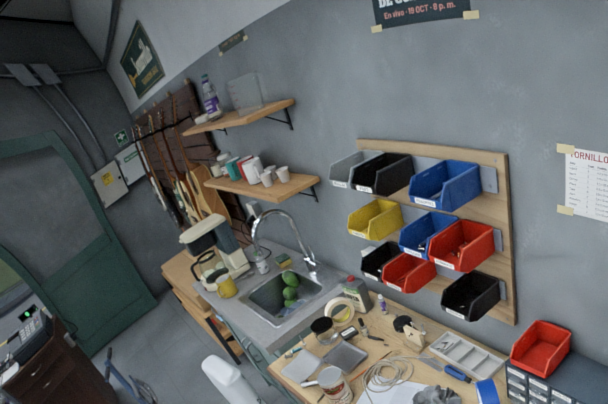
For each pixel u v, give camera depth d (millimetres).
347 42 804
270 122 1268
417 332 1346
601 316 951
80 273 2783
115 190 2762
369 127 995
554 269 948
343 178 1047
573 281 935
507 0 538
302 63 945
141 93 1938
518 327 1192
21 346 1690
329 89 970
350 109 985
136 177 2876
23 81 1905
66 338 2111
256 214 1860
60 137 2058
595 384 1015
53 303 2661
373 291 1657
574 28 522
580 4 480
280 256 1844
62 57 1988
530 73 635
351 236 1466
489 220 950
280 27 864
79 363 2203
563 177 759
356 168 943
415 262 1262
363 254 1409
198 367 2852
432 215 1053
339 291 1621
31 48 1894
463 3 583
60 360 1968
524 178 820
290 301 1819
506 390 1235
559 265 929
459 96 763
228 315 1631
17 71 1876
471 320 1053
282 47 930
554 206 823
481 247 951
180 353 3011
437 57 716
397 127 935
